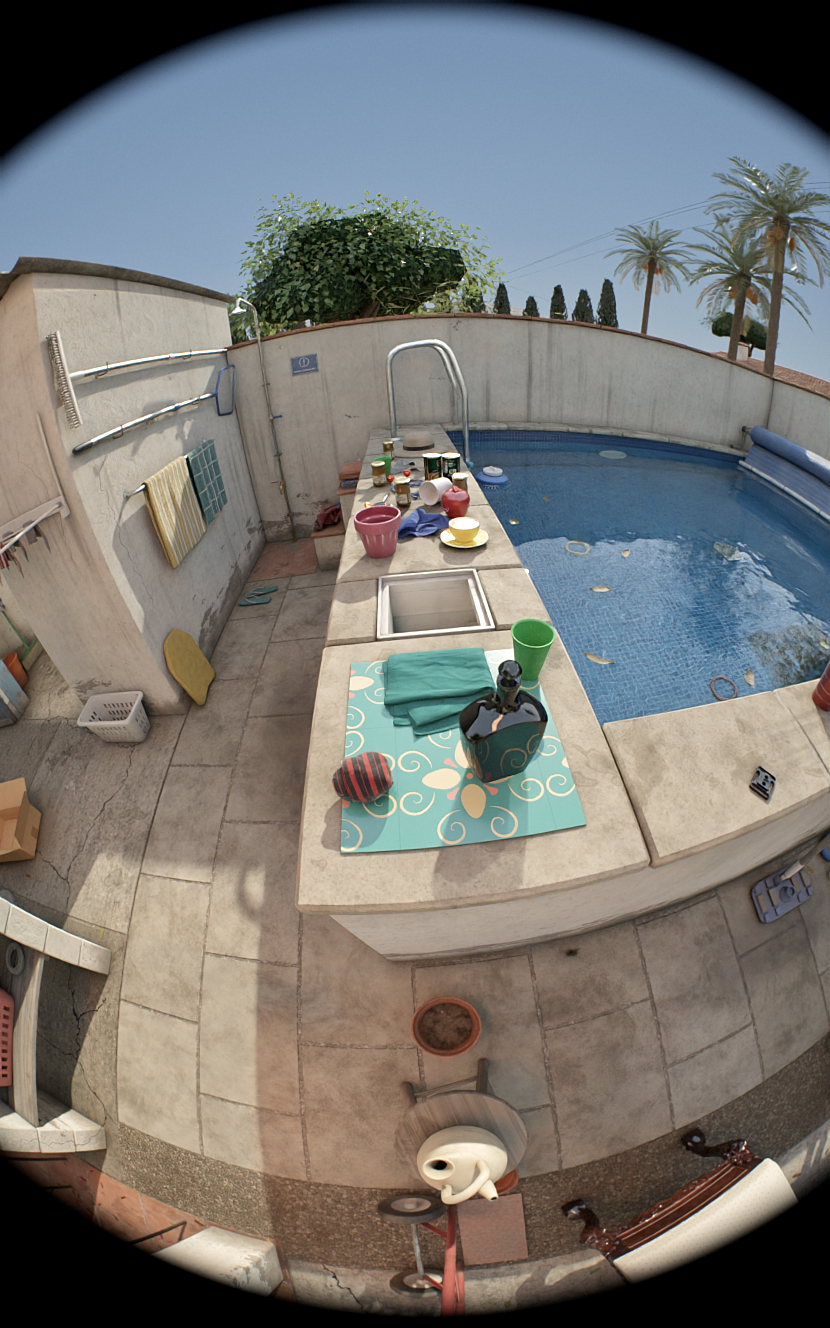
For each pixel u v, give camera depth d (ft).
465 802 2.007
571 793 1.992
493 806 1.979
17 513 3.497
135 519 5.017
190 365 6.003
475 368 8.532
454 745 2.278
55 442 3.087
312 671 7.115
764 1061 1.771
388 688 2.594
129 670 5.672
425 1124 1.529
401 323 7.608
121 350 3.790
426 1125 1.522
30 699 6.816
